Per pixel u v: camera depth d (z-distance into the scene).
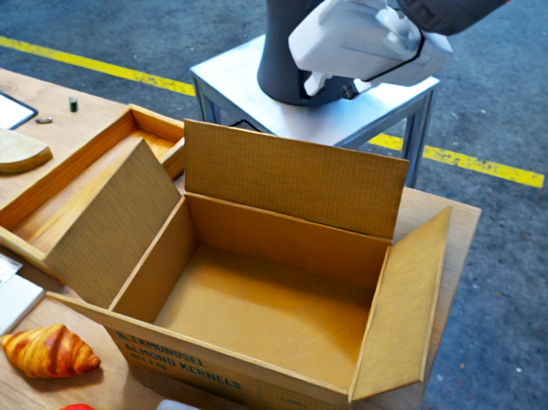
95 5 3.394
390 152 2.165
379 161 0.493
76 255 0.463
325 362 0.543
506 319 1.586
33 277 0.657
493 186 1.984
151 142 0.817
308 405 0.448
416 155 1.189
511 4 2.987
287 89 1.012
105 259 0.494
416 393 0.517
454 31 0.457
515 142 2.151
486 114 2.295
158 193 0.561
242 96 1.060
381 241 0.528
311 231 0.560
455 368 1.490
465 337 1.555
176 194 0.589
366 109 0.999
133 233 0.527
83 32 3.137
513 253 1.757
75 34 3.126
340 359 0.545
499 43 2.701
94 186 0.753
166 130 0.802
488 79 2.481
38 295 0.625
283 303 0.598
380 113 0.986
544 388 1.431
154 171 0.555
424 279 0.416
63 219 0.711
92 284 0.480
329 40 0.453
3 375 0.565
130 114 0.821
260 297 0.606
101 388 0.546
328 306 0.591
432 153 2.140
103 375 0.556
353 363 0.540
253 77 1.108
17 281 0.640
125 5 3.361
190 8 3.259
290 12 0.909
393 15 0.503
